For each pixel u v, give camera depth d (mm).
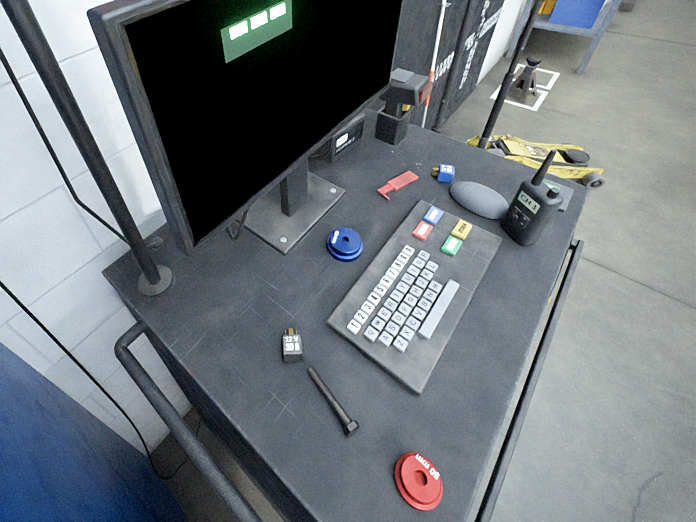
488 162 808
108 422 1063
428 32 1671
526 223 619
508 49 3399
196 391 686
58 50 567
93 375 932
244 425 482
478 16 2174
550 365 1443
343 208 745
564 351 1476
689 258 1726
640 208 1960
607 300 1613
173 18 319
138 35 301
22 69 541
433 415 473
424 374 495
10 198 603
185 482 1270
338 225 714
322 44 506
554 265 613
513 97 2821
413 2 1423
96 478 629
